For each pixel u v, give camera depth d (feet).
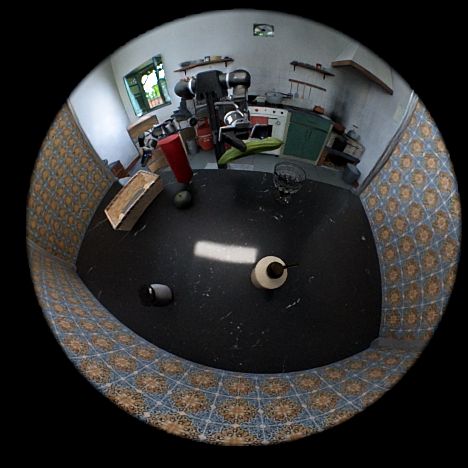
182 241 1.302
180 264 1.180
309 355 0.704
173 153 1.098
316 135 4.425
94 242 1.262
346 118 3.964
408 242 0.610
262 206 1.508
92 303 0.653
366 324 0.733
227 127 0.809
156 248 1.258
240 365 0.705
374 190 1.250
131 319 0.826
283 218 1.426
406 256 0.614
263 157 6.202
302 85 3.244
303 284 1.072
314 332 0.827
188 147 6.169
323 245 1.255
